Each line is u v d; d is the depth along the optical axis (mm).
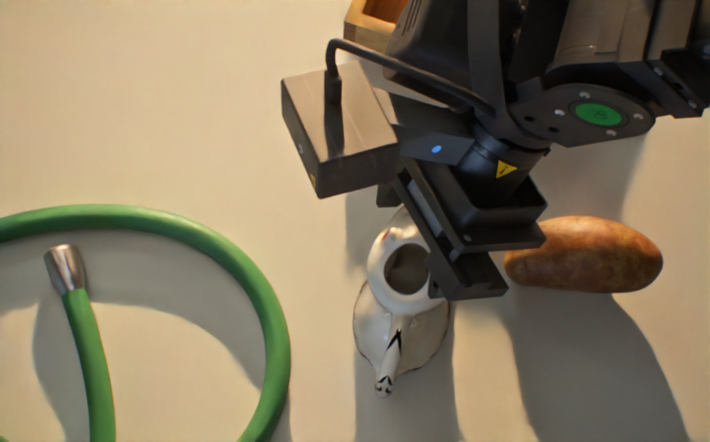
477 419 892
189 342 900
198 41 964
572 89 625
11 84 949
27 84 949
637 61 600
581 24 635
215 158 938
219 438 882
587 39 629
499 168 742
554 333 911
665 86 615
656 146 953
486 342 907
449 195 751
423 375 899
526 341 908
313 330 905
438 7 671
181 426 883
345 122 686
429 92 712
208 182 933
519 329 911
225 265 903
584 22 634
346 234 926
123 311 904
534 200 781
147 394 888
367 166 684
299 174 937
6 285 906
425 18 668
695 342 912
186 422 884
